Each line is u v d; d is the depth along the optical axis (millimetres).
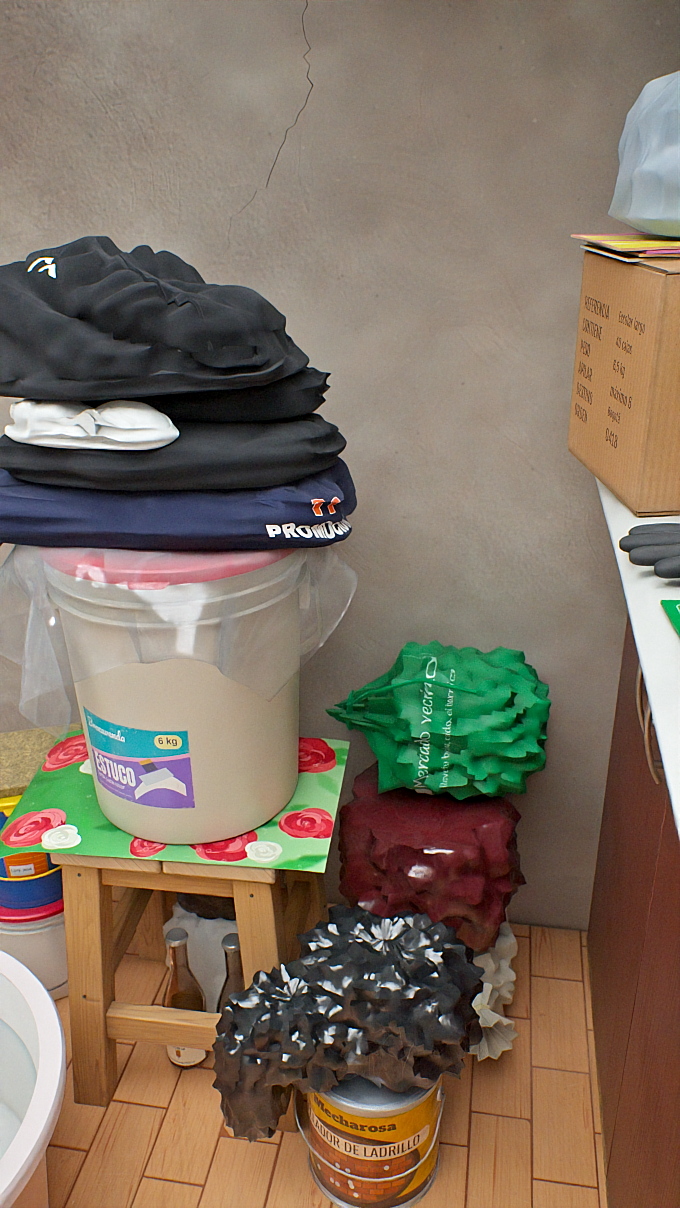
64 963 1488
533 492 1332
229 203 1239
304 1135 1303
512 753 1257
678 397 899
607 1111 1187
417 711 1272
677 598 780
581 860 1579
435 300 1248
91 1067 1321
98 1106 1347
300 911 1391
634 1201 968
